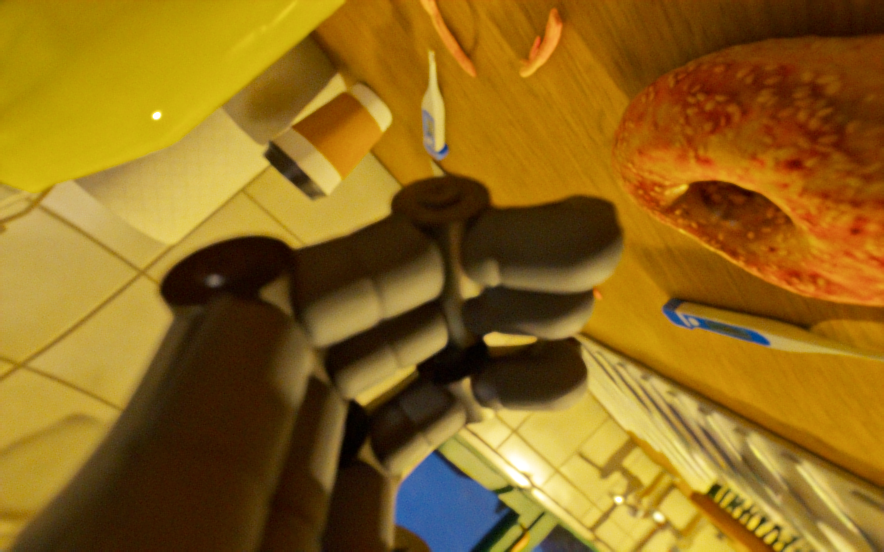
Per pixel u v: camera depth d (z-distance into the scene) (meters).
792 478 0.387
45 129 0.219
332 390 0.058
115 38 0.212
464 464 0.973
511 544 1.088
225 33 0.227
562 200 0.051
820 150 0.109
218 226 0.565
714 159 0.125
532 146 0.273
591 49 0.178
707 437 0.464
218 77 0.238
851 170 0.108
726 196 0.151
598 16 0.164
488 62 0.237
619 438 0.936
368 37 0.325
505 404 0.069
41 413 0.553
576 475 0.918
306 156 0.387
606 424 0.912
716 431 0.417
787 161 0.114
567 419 0.869
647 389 0.498
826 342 0.209
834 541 0.444
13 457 0.557
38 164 0.227
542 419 0.846
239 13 0.226
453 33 0.240
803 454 0.337
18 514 0.577
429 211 0.051
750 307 0.239
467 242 0.050
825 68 0.109
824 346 0.209
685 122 0.125
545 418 0.848
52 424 0.559
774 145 0.113
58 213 0.507
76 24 0.209
